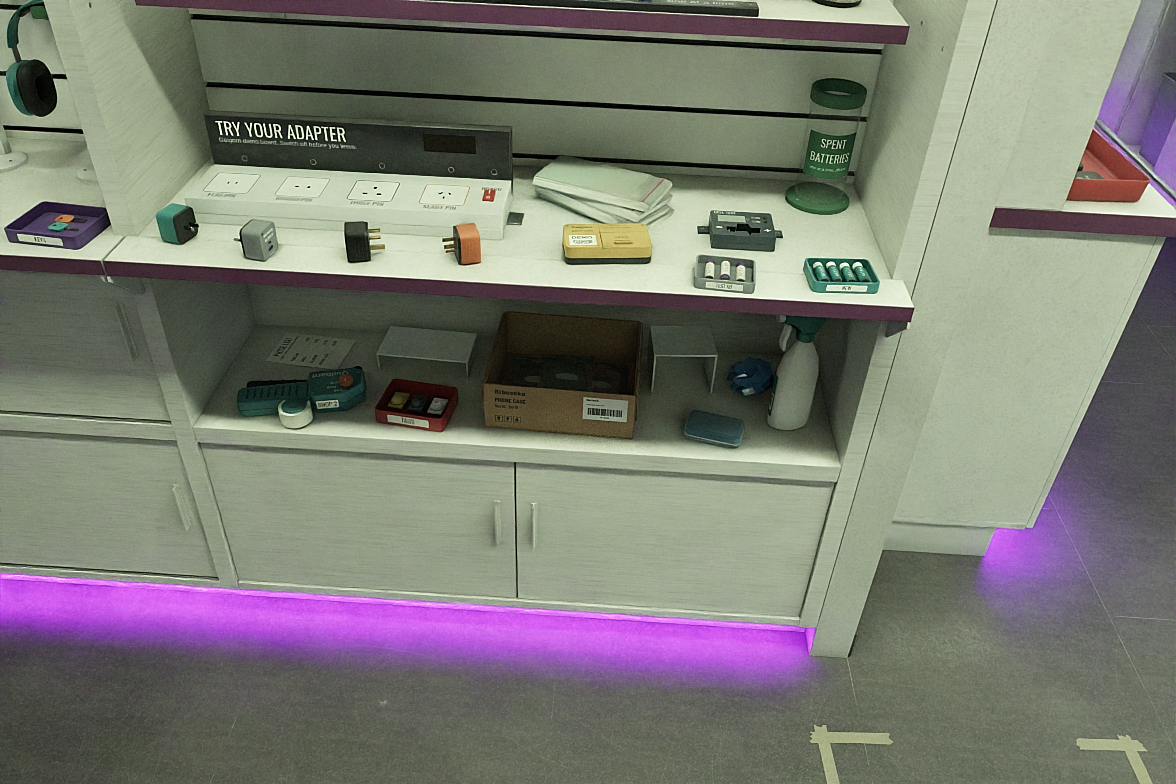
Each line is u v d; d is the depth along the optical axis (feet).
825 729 5.997
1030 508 6.908
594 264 4.656
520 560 6.067
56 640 6.344
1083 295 5.808
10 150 5.397
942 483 6.808
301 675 6.188
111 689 6.055
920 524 7.091
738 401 5.874
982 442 6.557
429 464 5.600
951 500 6.903
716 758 5.809
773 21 4.271
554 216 5.059
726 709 6.091
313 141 4.994
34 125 5.597
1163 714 6.172
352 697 6.068
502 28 5.101
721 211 4.985
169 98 4.981
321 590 6.329
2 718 5.863
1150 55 12.412
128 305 5.022
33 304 5.053
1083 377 6.178
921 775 5.765
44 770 5.598
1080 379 6.189
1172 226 5.459
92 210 4.825
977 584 7.024
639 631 6.569
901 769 5.792
